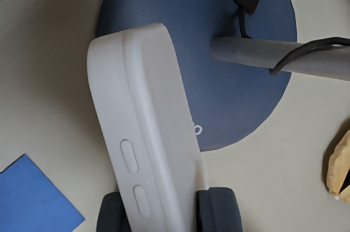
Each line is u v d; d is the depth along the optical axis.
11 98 0.203
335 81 0.294
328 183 0.298
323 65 0.156
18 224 0.214
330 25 0.283
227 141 0.243
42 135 0.213
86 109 0.220
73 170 0.223
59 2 0.205
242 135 0.247
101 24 0.208
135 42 0.104
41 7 0.202
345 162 0.294
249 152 0.272
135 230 0.109
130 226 0.109
